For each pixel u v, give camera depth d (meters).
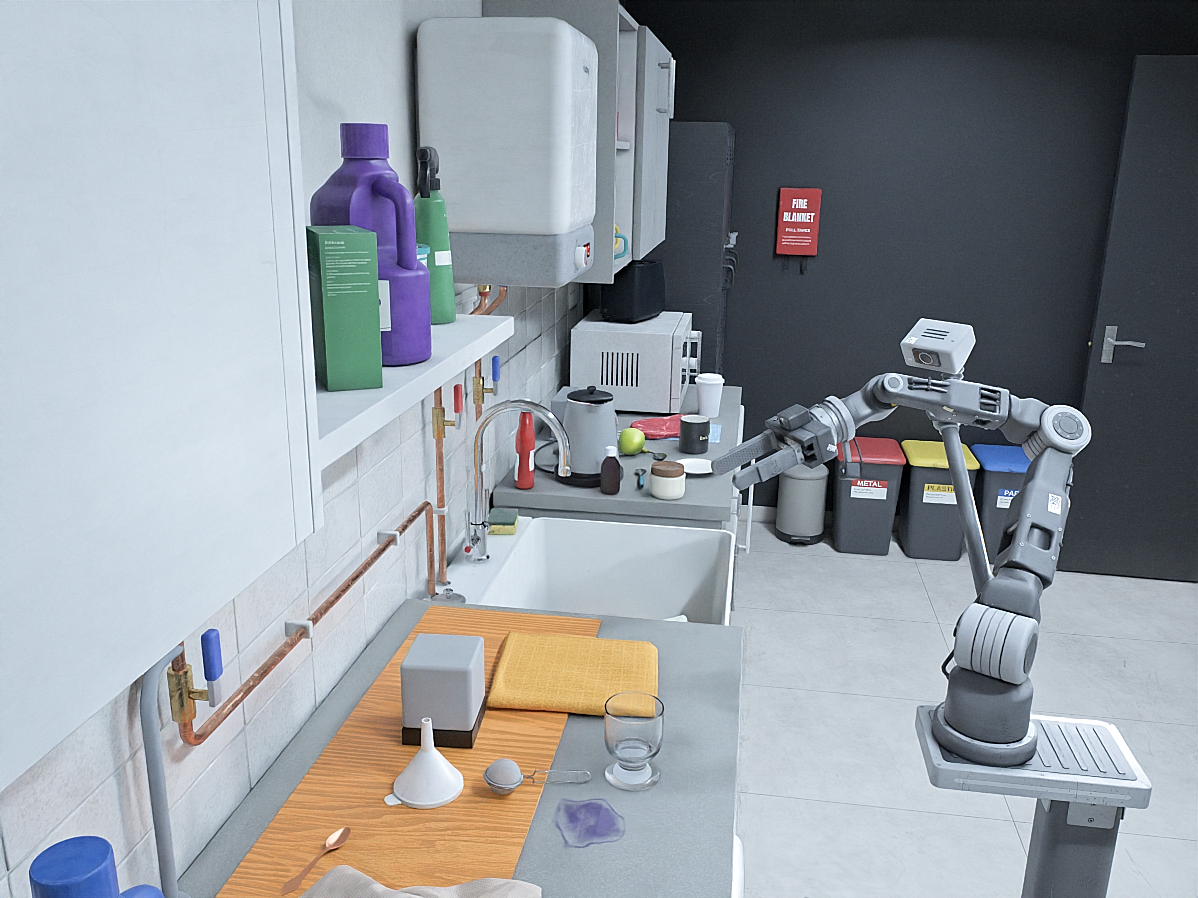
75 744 0.958
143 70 0.523
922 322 1.601
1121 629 3.811
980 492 4.372
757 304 4.584
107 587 0.519
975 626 1.242
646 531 2.373
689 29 4.310
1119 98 4.137
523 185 1.757
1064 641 3.706
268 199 0.664
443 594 1.962
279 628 1.373
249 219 0.641
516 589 2.233
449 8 1.957
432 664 1.367
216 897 1.108
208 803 1.212
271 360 0.682
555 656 1.624
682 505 2.404
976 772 1.231
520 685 1.529
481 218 1.784
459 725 1.382
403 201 1.182
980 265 4.395
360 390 1.100
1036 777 1.221
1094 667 3.519
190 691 1.085
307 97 1.374
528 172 1.750
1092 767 1.241
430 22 1.715
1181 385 4.042
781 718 3.158
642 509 2.422
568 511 2.462
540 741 1.414
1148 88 3.780
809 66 4.279
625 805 1.285
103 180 0.497
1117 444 4.149
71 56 0.468
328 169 1.454
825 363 4.611
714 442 2.918
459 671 1.359
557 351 3.231
